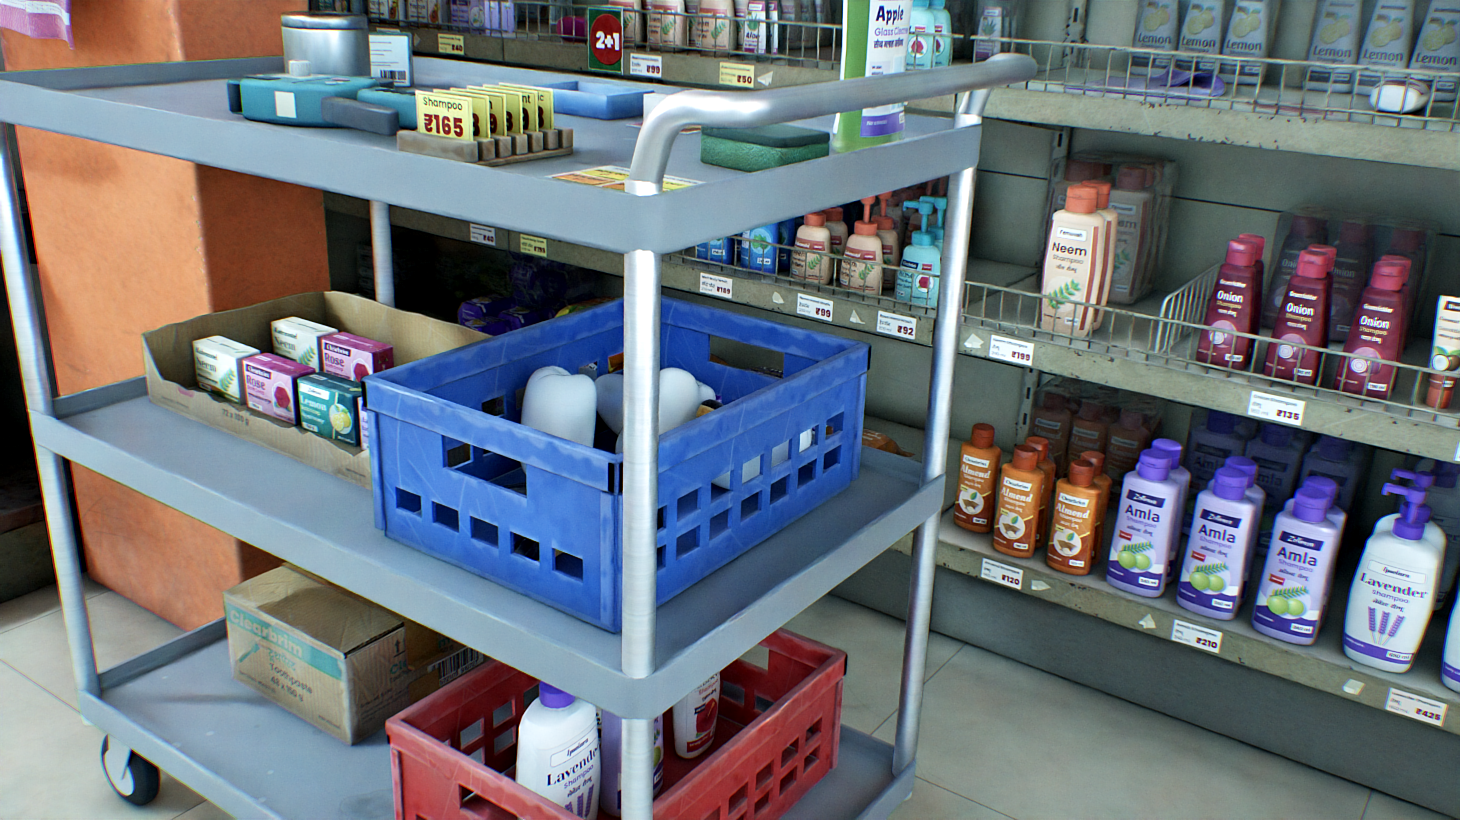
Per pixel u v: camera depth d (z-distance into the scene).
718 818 1.243
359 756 1.445
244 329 1.561
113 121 1.131
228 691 1.557
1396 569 1.592
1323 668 1.655
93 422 1.418
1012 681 1.917
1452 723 1.579
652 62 2.023
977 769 1.708
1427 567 1.576
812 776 1.399
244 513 1.181
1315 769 1.735
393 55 1.461
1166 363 1.689
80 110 1.158
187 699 1.538
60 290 1.903
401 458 1.120
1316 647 1.692
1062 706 1.858
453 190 0.898
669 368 1.249
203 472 1.300
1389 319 1.540
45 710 1.761
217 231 1.661
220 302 1.689
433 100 1.000
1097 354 1.720
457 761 1.189
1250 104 1.617
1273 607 1.696
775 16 1.961
